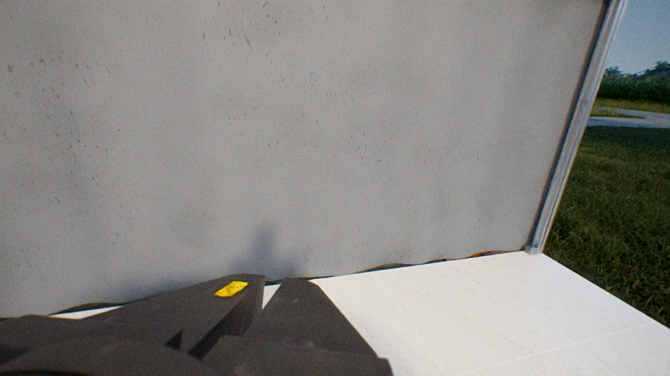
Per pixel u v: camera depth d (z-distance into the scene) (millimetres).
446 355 452
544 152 674
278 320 89
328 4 451
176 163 466
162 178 469
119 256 483
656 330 527
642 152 6337
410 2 486
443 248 689
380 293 572
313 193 546
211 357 54
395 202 617
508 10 537
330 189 550
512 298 583
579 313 555
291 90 480
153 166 460
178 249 513
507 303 568
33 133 403
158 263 514
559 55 603
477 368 434
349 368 55
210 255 525
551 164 695
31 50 375
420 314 527
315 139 514
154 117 438
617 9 570
